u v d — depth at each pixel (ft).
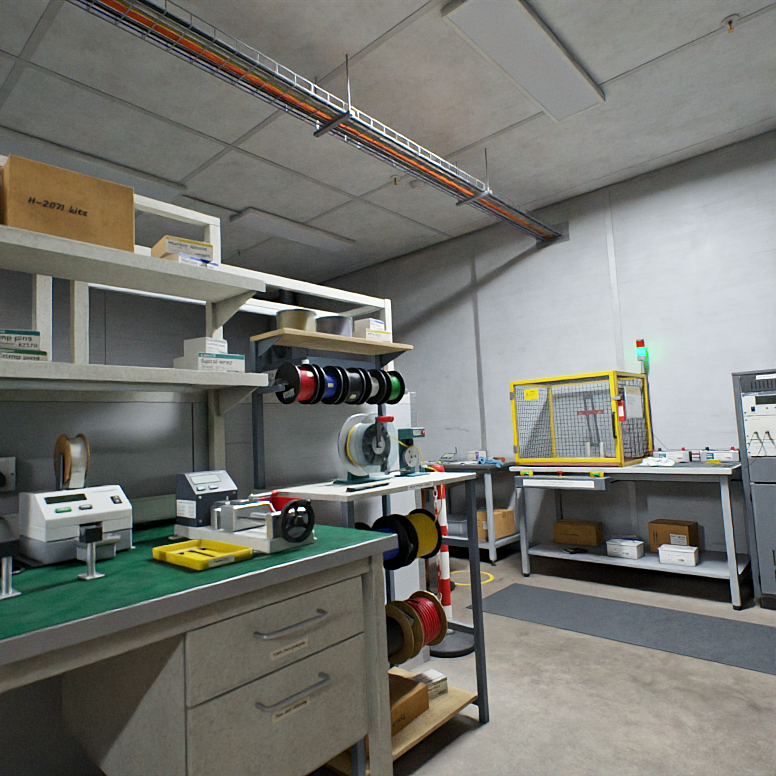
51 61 8.586
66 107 9.767
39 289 5.111
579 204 14.690
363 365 18.254
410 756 5.985
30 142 10.578
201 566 3.379
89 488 4.211
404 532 6.418
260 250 17.735
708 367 12.499
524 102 10.307
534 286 15.516
